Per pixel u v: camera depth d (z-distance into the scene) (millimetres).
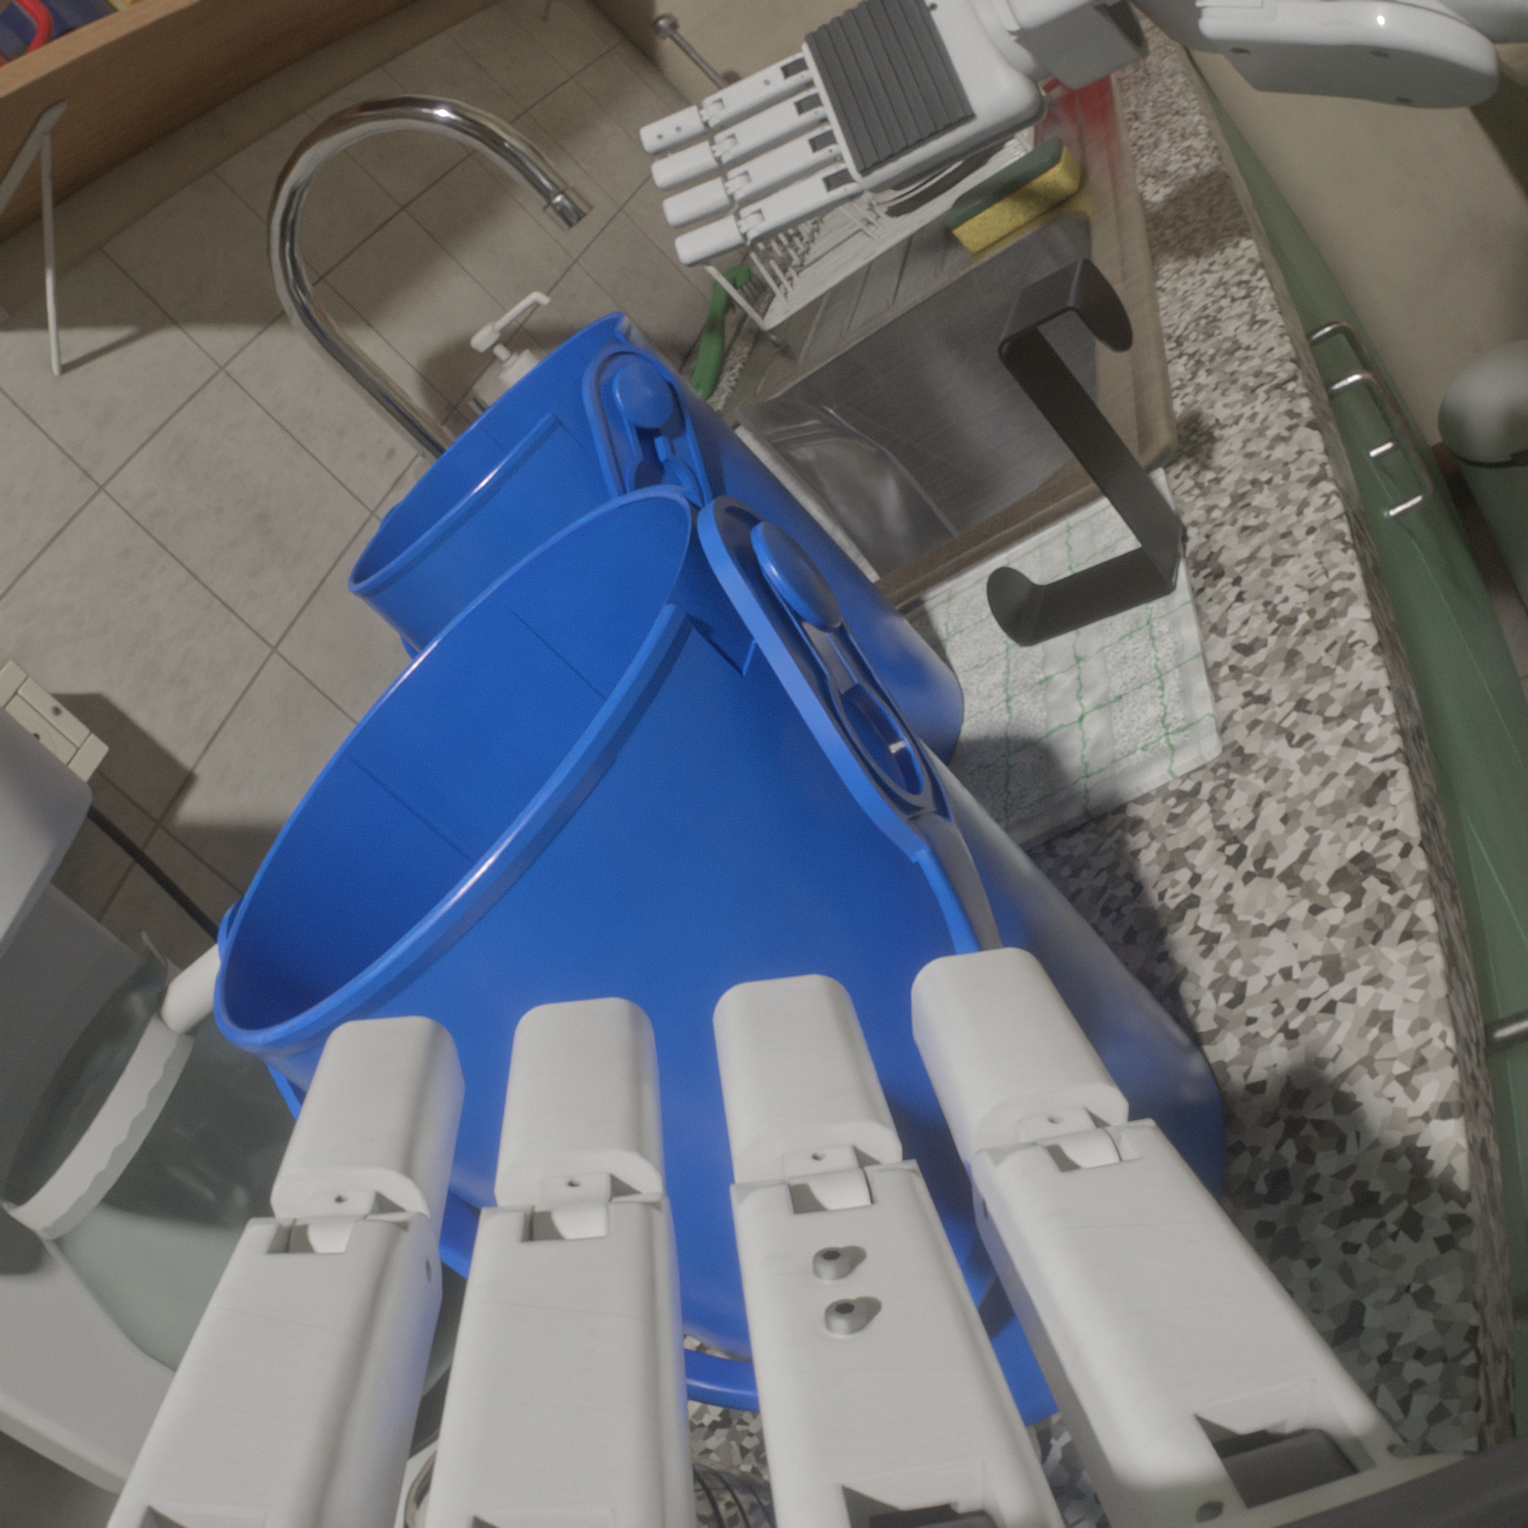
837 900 208
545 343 1107
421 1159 107
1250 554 425
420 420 809
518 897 183
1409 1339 213
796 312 1025
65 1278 387
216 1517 61
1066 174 809
